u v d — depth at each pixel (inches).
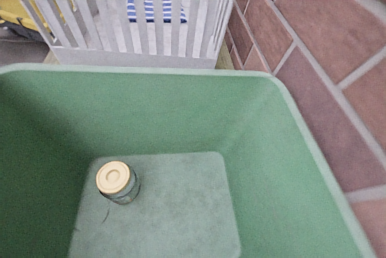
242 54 17.54
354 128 7.27
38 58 39.29
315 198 7.54
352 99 7.24
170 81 9.90
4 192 8.24
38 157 10.38
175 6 9.78
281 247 9.59
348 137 7.51
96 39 11.24
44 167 10.82
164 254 13.36
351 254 6.12
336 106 8.01
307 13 9.48
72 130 12.79
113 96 10.42
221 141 16.73
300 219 8.33
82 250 12.91
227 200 16.09
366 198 6.92
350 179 7.45
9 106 8.69
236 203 15.16
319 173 7.37
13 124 8.86
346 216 6.38
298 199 8.46
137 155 17.32
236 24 18.90
